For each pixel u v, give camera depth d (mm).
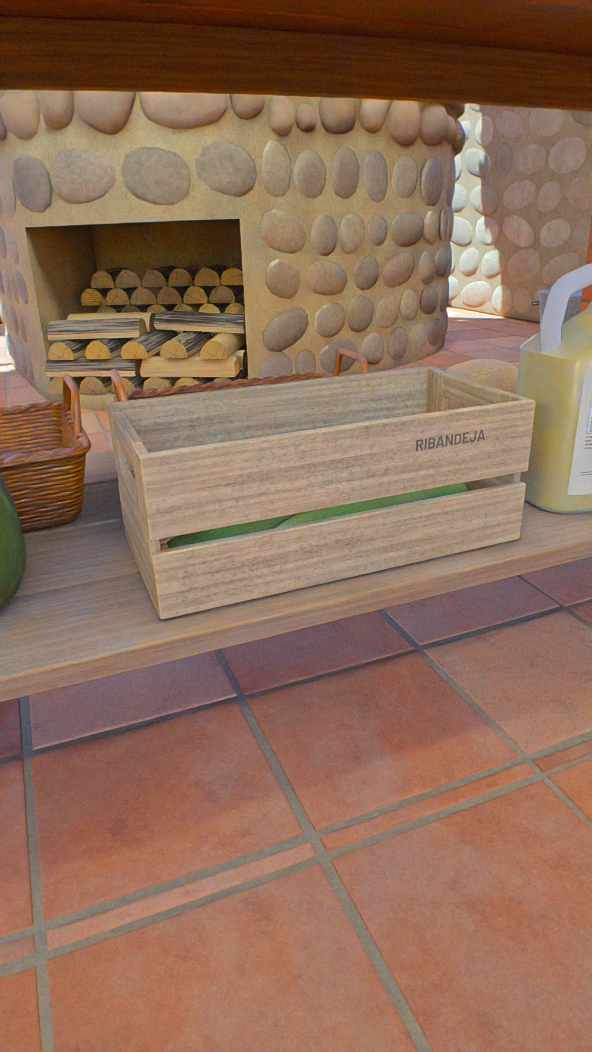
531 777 780
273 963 587
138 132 1958
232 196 2094
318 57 934
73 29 817
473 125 4098
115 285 2598
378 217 2533
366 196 2465
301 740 845
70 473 779
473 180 4200
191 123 1959
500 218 4039
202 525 594
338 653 1011
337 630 1067
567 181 3504
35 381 2642
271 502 611
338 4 801
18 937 615
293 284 2330
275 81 926
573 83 1091
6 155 2181
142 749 837
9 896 651
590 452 775
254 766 806
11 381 2846
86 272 2700
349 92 968
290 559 642
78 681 576
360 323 2624
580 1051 512
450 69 1009
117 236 2724
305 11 826
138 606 646
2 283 2822
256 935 611
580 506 806
